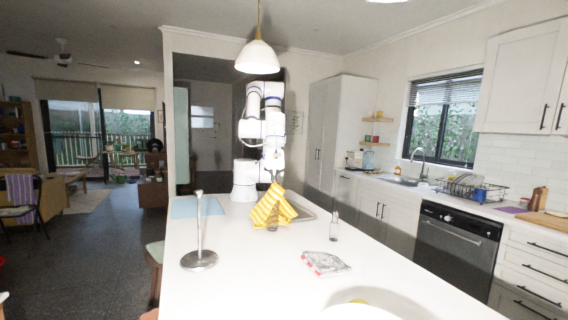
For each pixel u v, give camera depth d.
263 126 1.371
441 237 2.048
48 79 5.165
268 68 1.443
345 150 3.417
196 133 7.310
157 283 1.427
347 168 3.258
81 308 1.920
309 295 0.803
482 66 2.265
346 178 3.128
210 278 0.869
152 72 5.837
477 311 0.763
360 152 3.174
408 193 2.297
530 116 1.719
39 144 5.321
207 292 0.797
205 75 6.217
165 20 2.926
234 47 3.466
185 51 3.252
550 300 1.469
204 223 1.342
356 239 1.225
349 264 0.997
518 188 2.039
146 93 5.857
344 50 3.765
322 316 0.575
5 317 1.805
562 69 1.566
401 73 3.070
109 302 1.995
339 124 3.306
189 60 4.774
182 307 0.728
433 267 2.120
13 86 5.008
